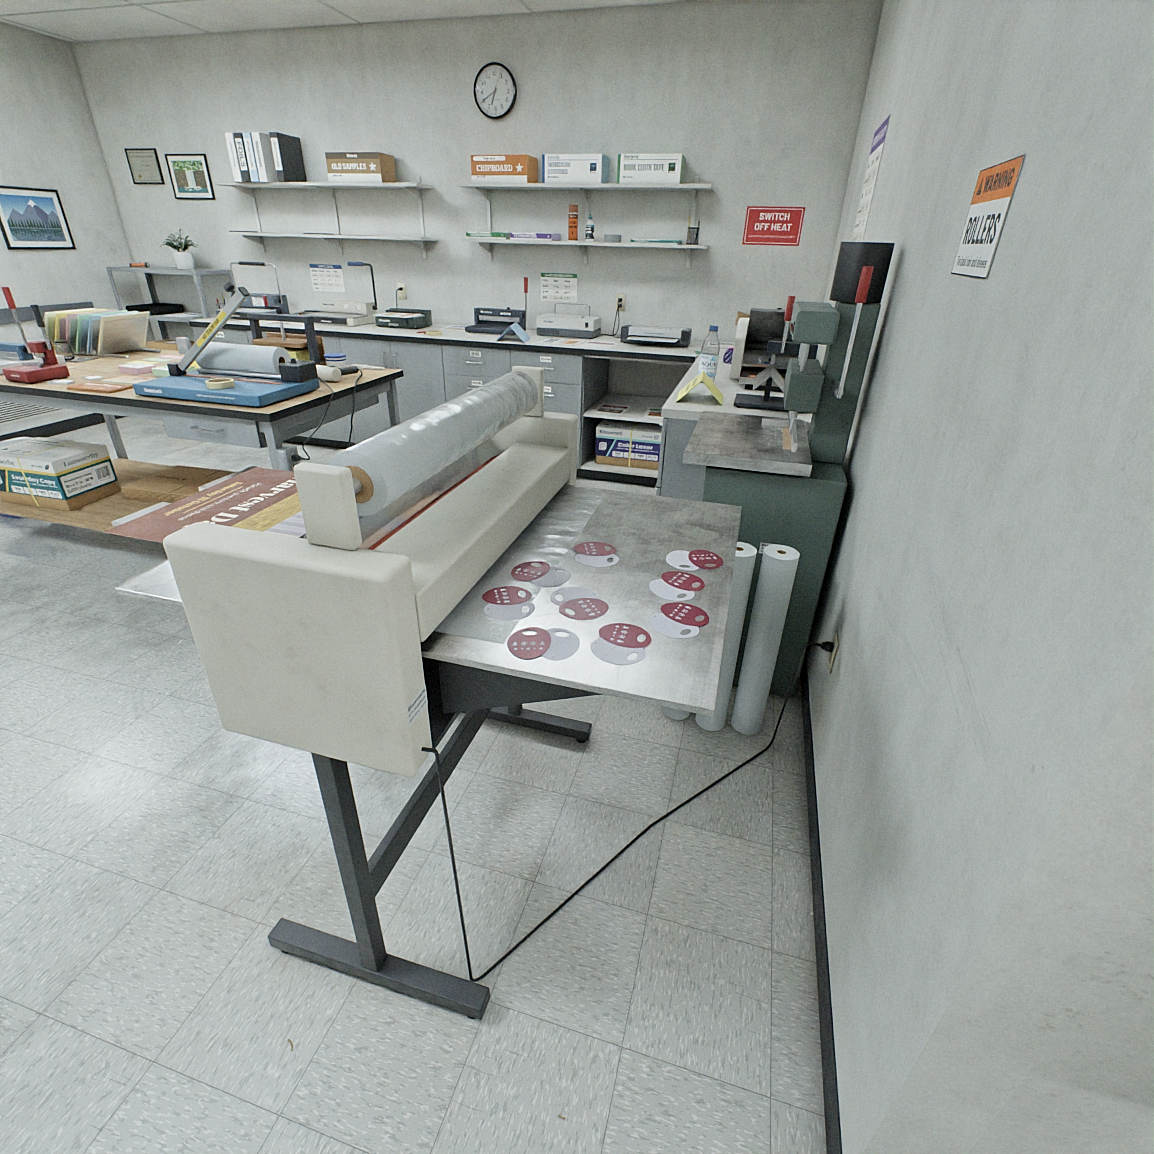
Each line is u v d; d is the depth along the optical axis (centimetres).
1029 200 93.0
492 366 416.0
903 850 102.1
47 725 210.0
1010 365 90.3
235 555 88.1
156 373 284.9
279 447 244.0
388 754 98.5
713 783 193.6
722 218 403.9
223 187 488.9
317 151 456.4
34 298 473.7
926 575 112.7
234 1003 135.8
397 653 88.6
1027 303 87.8
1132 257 63.8
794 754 206.7
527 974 142.6
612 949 148.2
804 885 164.3
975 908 74.9
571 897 158.9
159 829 174.7
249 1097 121.1
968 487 99.1
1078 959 68.8
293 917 153.2
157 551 325.7
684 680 91.6
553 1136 116.9
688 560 126.3
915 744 104.5
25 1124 116.6
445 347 419.2
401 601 87.1
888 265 180.4
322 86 435.5
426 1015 134.6
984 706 81.1
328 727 99.7
